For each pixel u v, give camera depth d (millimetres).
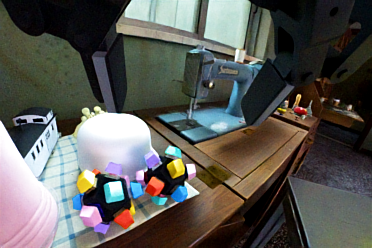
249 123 92
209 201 216
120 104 80
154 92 630
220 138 414
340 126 3558
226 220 198
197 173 273
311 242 180
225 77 458
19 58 318
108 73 58
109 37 54
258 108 84
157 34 507
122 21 524
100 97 75
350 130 3372
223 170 286
